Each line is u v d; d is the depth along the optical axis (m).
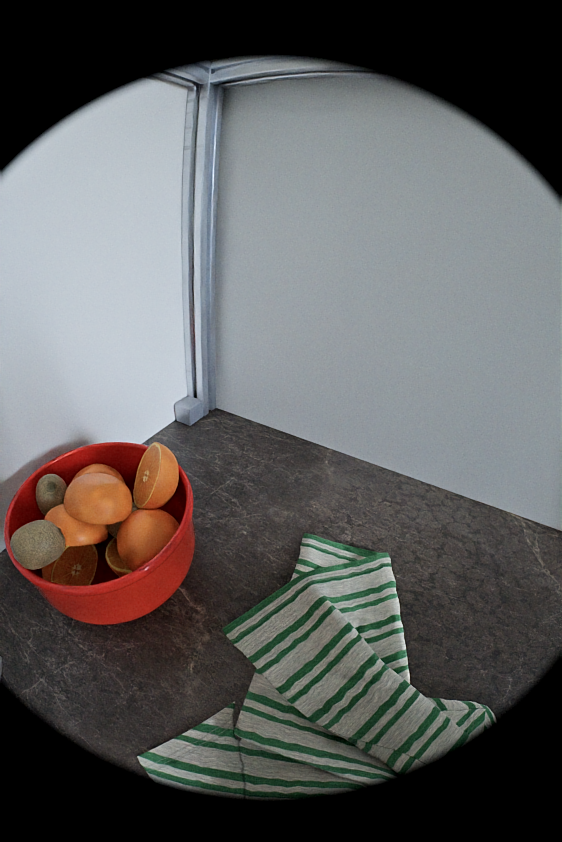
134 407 0.504
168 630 0.297
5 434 0.314
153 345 0.498
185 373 0.595
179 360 0.568
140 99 0.280
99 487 0.292
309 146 0.350
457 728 0.192
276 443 0.574
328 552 0.392
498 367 0.377
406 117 0.277
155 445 0.342
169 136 0.352
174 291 0.497
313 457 0.549
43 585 0.222
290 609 0.325
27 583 0.309
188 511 0.307
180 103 0.333
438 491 0.495
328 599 0.328
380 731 0.211
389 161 0.319
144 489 0.329
